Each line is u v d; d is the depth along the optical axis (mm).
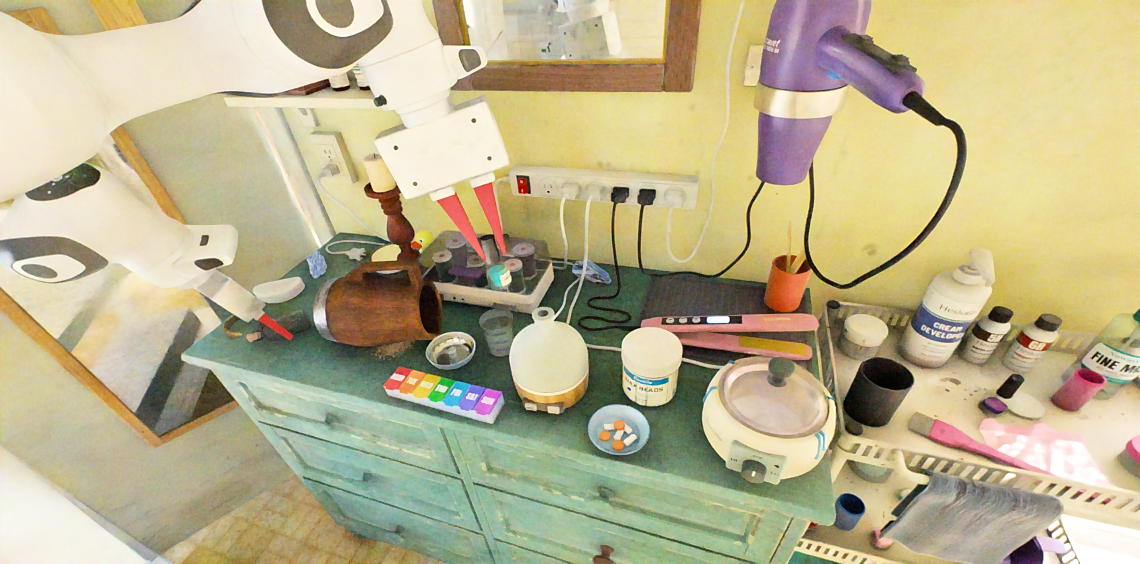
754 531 646
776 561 682
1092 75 578
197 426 1264
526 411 696
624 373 677
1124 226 664
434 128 525
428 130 525
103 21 811
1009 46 585
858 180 738
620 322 827
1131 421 673
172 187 1006
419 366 787
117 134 905
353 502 1150
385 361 803
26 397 1013
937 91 636
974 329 759
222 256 653
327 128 1010
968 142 661
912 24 602
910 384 659
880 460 649
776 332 774
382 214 1120
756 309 824
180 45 407
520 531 934
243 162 1067
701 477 592
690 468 603
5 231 554
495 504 870
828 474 582
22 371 988
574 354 645
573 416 682
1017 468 628
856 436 642
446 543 1108
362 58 428
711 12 662
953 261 769
